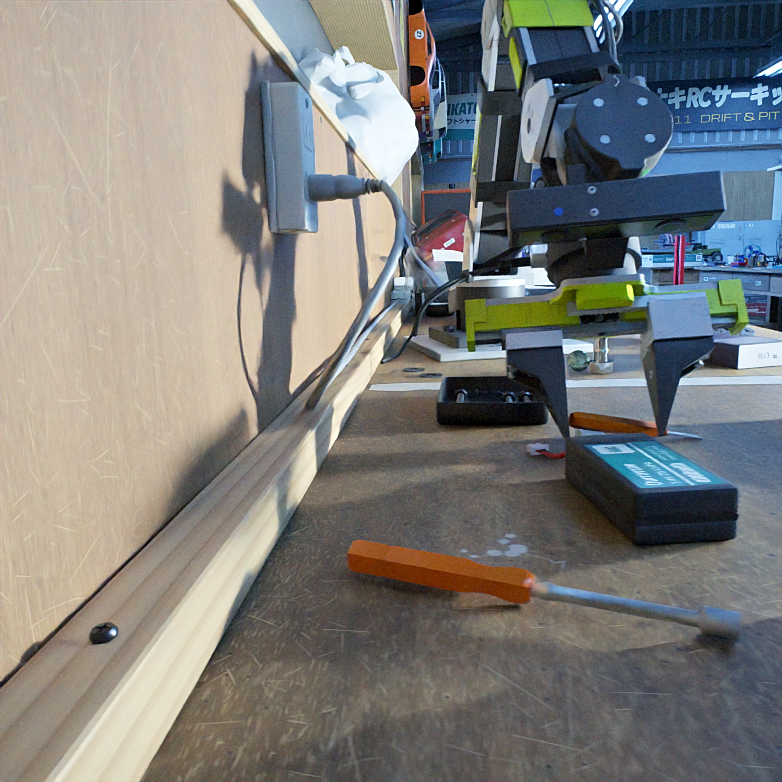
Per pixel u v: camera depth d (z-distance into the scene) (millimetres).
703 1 6490
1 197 167
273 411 431
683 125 8236
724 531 293
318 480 394
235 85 363
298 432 391
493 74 712
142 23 249
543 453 423
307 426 404
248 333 378
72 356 198
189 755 176
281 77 471
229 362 343
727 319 455
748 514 324
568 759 171
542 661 212
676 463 324
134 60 242
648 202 395
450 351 831
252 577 265
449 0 6623
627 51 7943
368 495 366
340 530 320
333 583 268
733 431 471
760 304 6400
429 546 299
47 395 185
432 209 2894
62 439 192
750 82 8097
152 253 254
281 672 211
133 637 180
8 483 167
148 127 252
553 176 489
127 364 232
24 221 176
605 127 420
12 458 169
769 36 7612
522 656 215
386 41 1600
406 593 258
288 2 1153
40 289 182
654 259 6194
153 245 255
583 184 403
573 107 473
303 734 183
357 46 1631
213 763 173
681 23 8059
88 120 209
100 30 218
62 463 191
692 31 8068
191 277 293
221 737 183
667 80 8190
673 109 8207
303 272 534
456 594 256
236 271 358
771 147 8239
